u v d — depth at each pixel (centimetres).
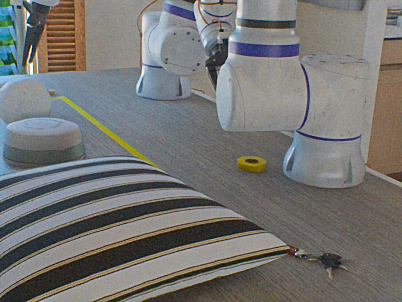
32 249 85.8
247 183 143.5
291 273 105.0
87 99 211.5
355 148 144.0
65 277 82.4
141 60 217.7
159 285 89.3
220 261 95.1
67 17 274.2
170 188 105.2
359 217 128.0
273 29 131.4
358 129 142.8
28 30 184.6
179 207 99.0
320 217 127.2
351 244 116.2
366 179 149.2
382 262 110.0
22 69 292.0
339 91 137.3
